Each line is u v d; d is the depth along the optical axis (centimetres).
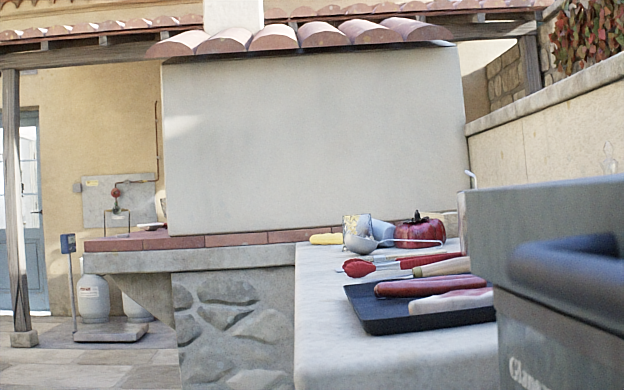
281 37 226.8
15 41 445.0
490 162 209.6
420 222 166.4
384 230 170.9
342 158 231.2
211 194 226.2
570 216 28.2
